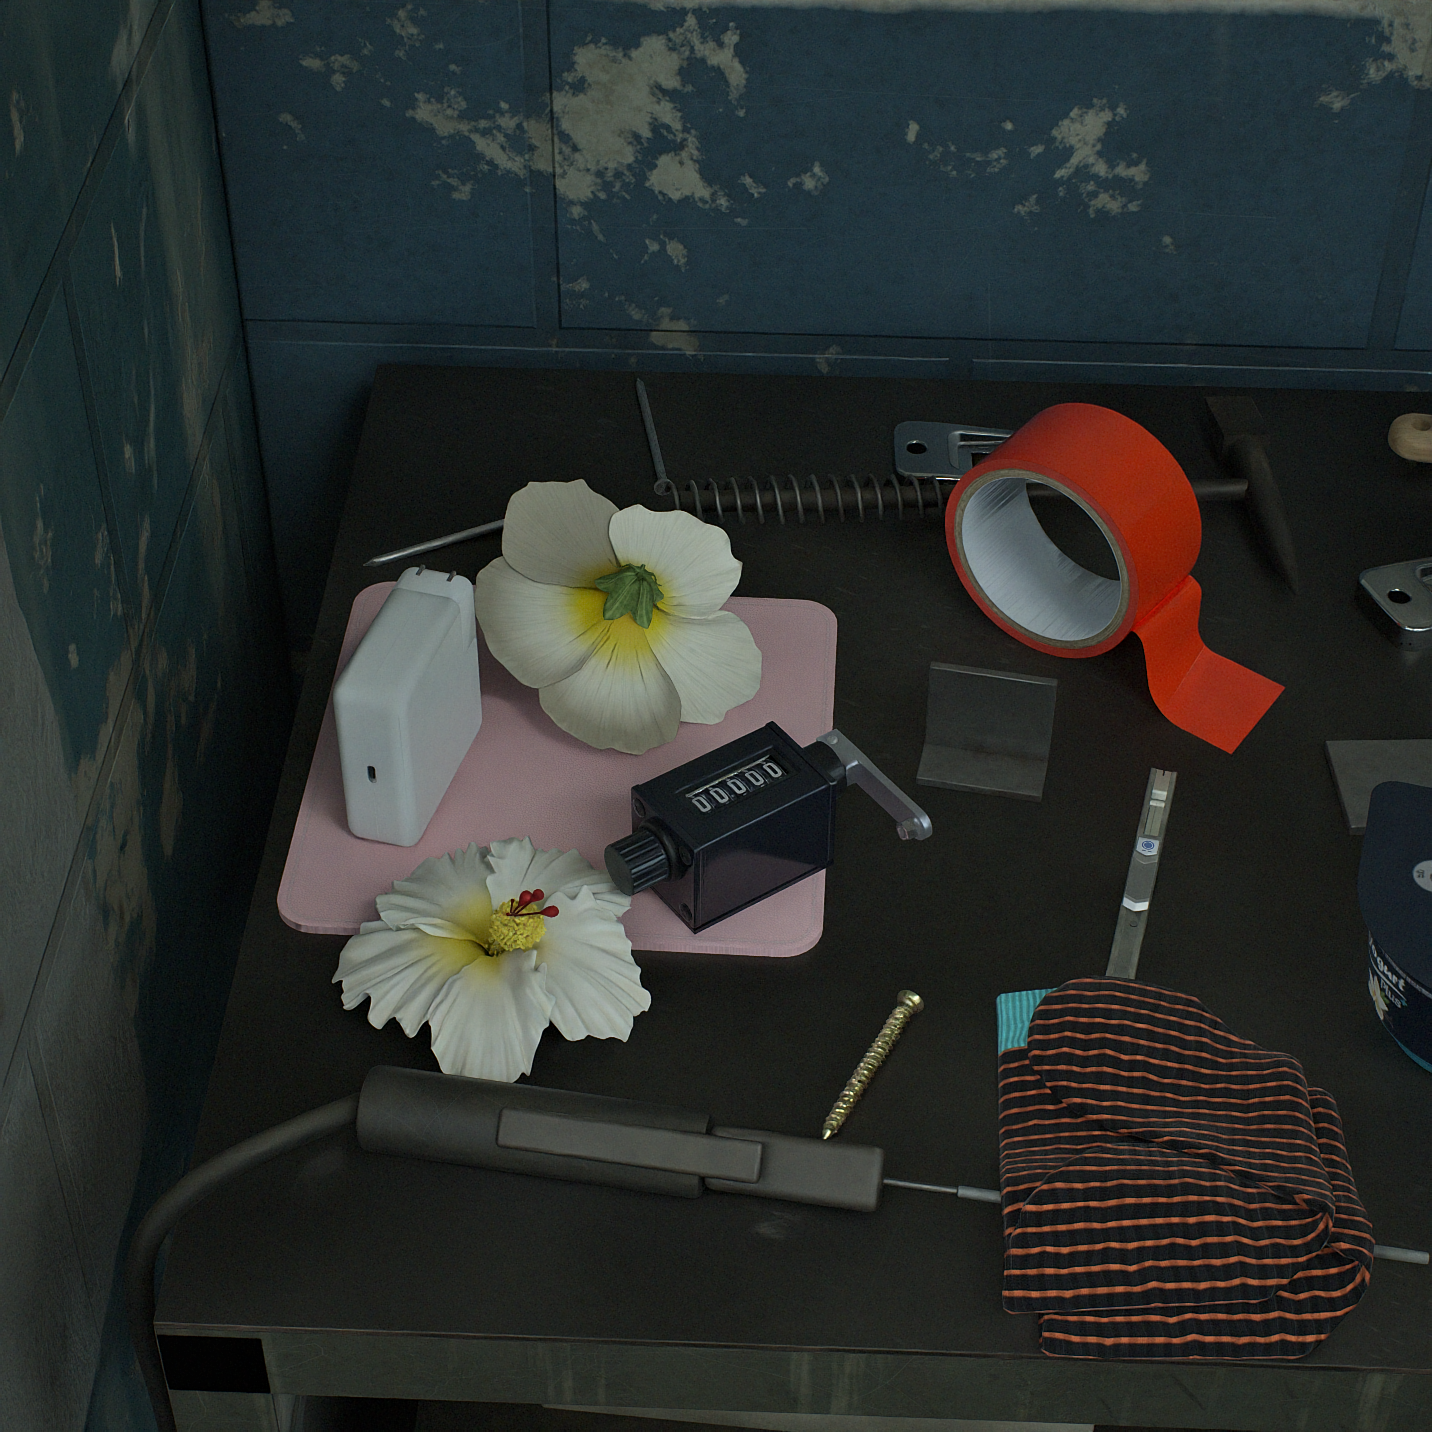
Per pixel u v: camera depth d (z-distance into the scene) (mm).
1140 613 1087
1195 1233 870
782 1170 897
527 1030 949
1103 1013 956
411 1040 968
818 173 1236
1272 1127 913
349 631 1131
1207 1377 873
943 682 1057
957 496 1110
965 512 1113
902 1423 1497
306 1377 894
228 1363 891
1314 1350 871
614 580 1078
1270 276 1262
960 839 1046
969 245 1258
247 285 1289
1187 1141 903
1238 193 1233
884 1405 891
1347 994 986
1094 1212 878
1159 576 1085
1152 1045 947
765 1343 872
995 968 995
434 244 1270
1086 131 1215
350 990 973
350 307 1295
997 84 1202
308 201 1257
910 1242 902
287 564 1404
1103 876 1031
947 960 998
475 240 1267
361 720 990
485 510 1201
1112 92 1202
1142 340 1289
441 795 1048
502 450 1234
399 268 1279
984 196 1240
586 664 1082
